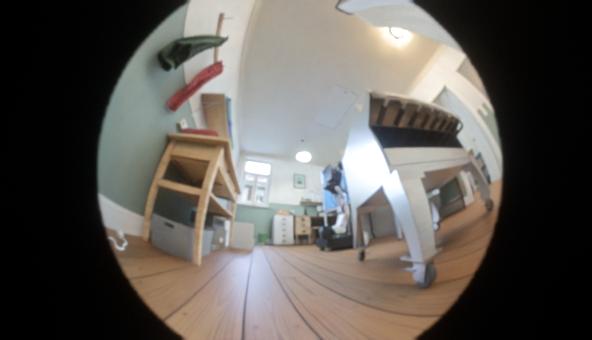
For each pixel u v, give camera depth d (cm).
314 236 299.3
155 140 42.9
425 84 127.2
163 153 54.7
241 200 324.5
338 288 30.8
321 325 11.6
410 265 28.3
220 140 68.5
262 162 406.5
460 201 73.0
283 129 313.9
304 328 10.9
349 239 140.0
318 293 28.9
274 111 263.2
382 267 40.5
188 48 27.1
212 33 43.8
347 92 217.8
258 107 249.6
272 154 405.8
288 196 365.1
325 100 239.7
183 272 22.1
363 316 11.5
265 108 253.9
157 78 23.5
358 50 133.0
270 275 48.8
